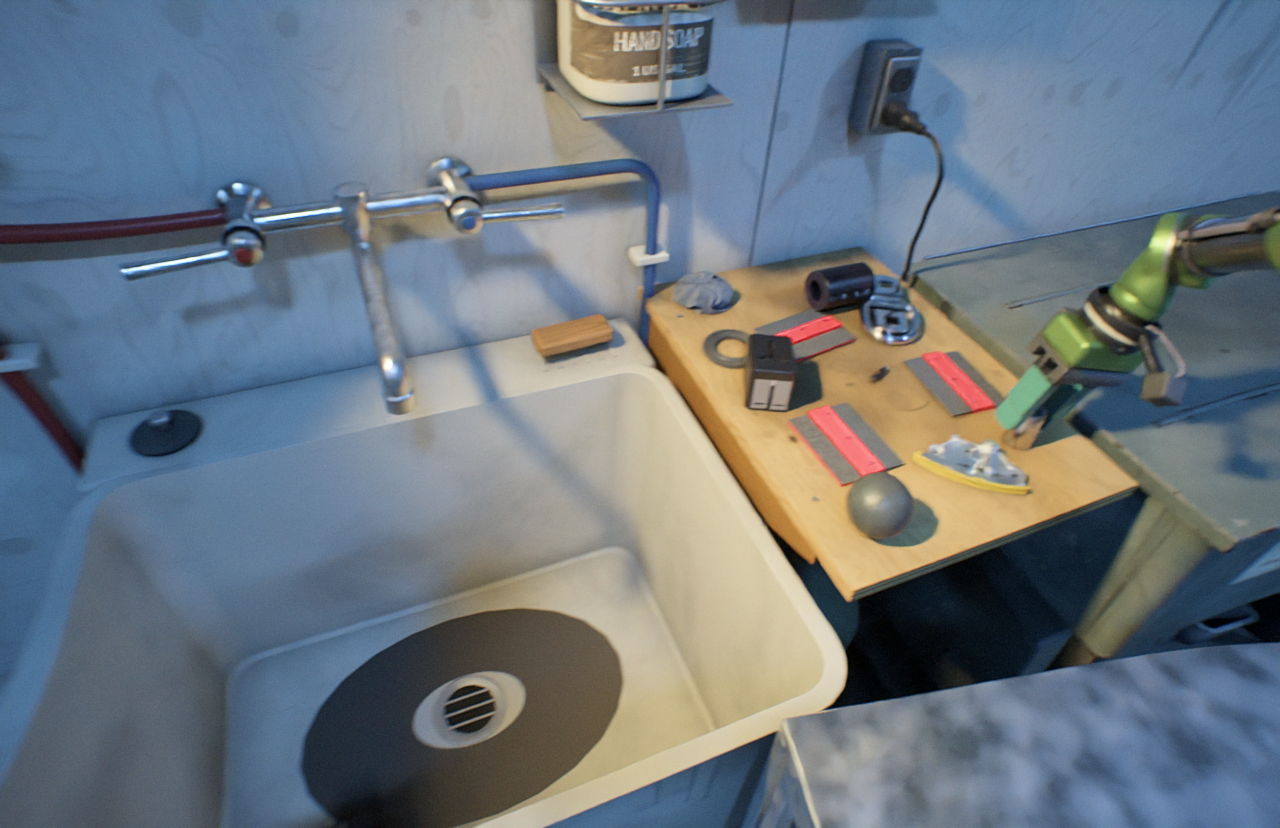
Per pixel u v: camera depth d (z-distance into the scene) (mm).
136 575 751
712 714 909
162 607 789
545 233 883
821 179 1000
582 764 866
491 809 822
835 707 1506
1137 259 665
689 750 575
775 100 895
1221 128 1280
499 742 878
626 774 558
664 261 936
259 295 792
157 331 771
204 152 685
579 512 1027
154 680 731
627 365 922
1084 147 1171
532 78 764
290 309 816
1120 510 828
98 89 630
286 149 712
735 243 1010
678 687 945
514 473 937
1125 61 1088
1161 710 591
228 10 627
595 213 893
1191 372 909
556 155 827
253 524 823
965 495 740
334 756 852
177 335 782
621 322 988
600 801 543
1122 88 1121
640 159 872
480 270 880
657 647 984
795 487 733
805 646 674
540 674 945
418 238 824
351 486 848
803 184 993
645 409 936
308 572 895
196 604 845
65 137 643
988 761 551
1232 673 622
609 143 844
